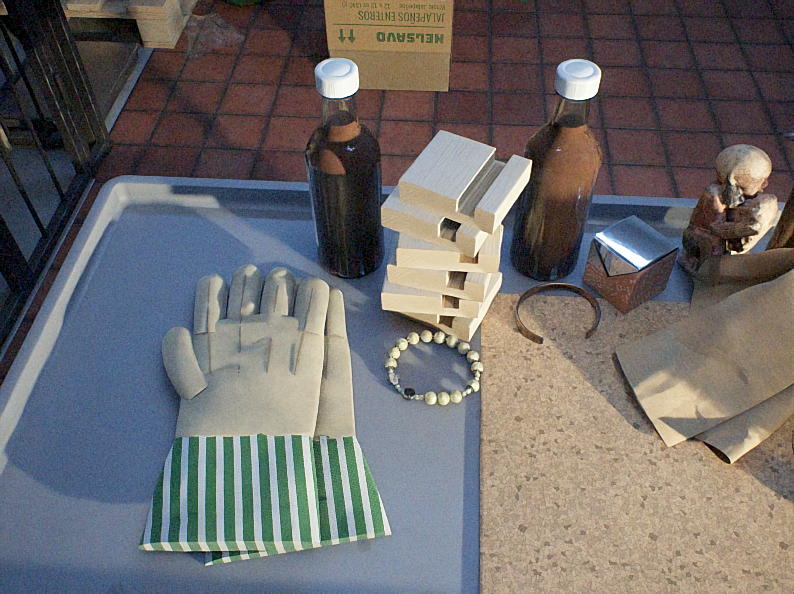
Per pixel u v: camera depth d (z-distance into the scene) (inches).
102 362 24.03
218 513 19.58
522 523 20.27
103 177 79.92
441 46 85.13
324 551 19.91
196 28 99.62
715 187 23.42
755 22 99.10
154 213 28.58
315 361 22.97
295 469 20.40
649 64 92.89
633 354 23.19
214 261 26.90
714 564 19.48
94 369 23.86
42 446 22.06
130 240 27.64
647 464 21.38
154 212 28.62
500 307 25.24
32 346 23.39
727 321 22.14
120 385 23.45
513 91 89.48
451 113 86.70
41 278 70.19
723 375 21.99
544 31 98.20
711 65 92.59
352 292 25.86
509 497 20.76
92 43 92.99
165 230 27.97
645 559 19.59
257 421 21.36
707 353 22.16
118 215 28.48
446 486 21.09
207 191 28.48
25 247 73.17
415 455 21.74
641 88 89.55
